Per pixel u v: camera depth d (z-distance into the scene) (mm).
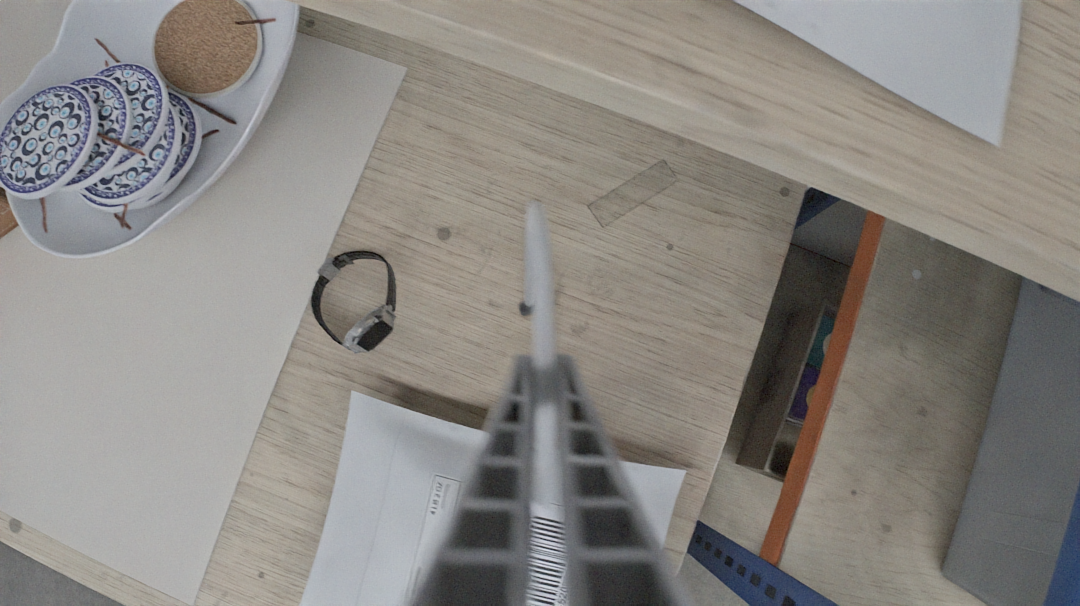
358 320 610
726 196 632
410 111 634
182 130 585
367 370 606
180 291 608
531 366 159
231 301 608
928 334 572
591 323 615
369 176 626
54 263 608
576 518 101
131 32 603
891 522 553
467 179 628
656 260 623
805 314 935
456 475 533
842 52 156
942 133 158
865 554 549
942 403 565
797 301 1005
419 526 514
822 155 157
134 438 592
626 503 105
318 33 641
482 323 613
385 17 167
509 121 635
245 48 608
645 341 614
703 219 628
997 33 154
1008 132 159
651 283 620
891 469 558
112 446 590
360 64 637
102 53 595
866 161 157
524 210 625
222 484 589
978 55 155
